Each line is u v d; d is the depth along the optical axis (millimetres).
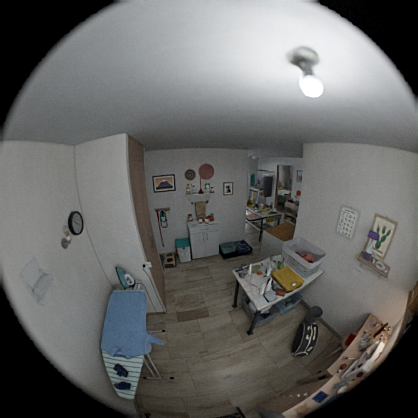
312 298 1506
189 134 1438
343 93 272
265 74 335
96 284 977
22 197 229
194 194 2864
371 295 618
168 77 353
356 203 980
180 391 496
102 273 1177
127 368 348
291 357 848
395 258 447
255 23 104
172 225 3051
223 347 1181
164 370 766
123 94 386
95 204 1041
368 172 790
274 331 1323
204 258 3132
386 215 619
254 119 906
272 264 1581
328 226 1369
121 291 1083
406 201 371
